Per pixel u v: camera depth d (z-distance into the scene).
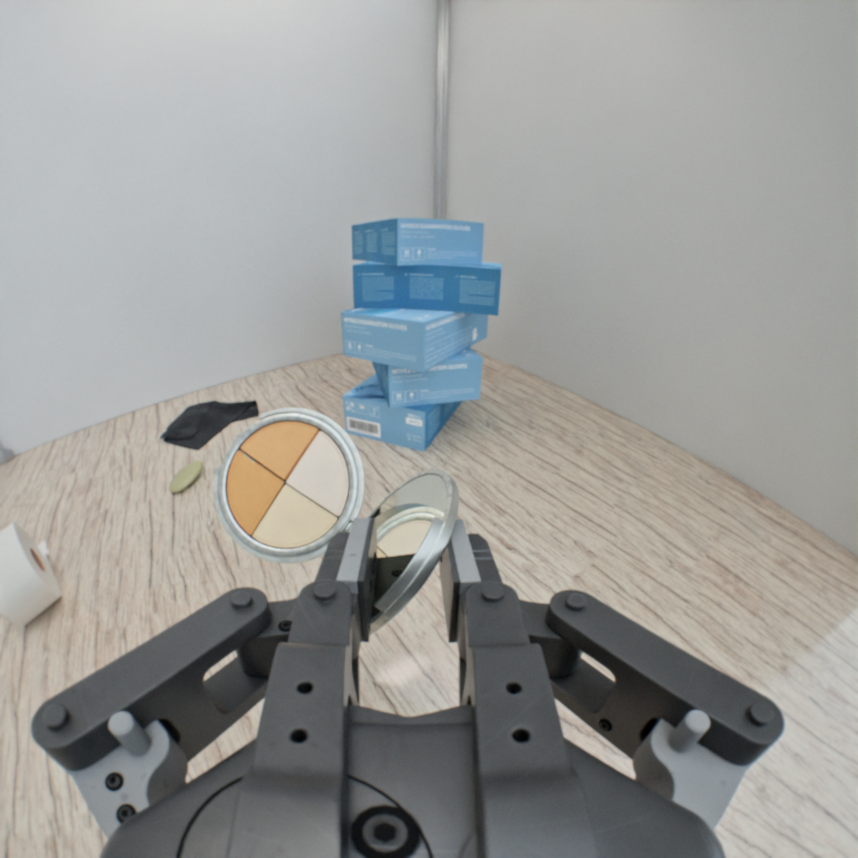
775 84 0.156
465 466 0.435
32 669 0.136
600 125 0.384
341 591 0.075
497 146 0.558
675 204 0.357
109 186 0.346
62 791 0.074
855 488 0.239
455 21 0.456
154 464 0.412
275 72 0.400
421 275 0.396
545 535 0.336
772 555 0.275
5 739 0.077
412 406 0.444
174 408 0.561
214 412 0.531
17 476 0.346
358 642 0.078
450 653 0.232
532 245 0.596
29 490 0.324
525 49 0.395
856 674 0.125
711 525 0.330
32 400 0.396
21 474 0.352
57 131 0.229
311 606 0.069
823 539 0.277
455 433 0.501
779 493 0.344
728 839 0.074
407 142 0.626
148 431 0.488
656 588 0.268
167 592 0.248
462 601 0.080
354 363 0.736
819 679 0.141
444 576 0.103
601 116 0.374
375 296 0.419
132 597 0.234
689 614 0.238
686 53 0.217
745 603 0.233
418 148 0.647
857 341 0.209
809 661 0.159
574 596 0.071
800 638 0.181
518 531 0.342
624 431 0.517
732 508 0.351
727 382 0.386
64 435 0.465
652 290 0.443
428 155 0.669
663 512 0.356
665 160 0.336
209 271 0.542
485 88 0.507
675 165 0.328
